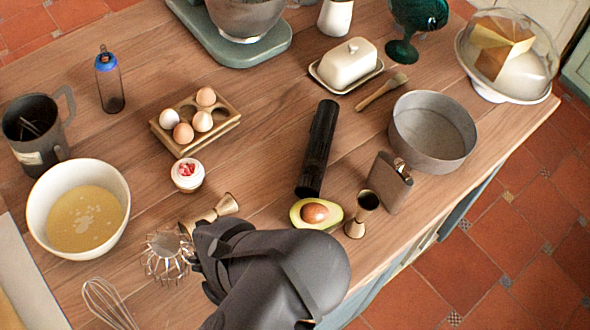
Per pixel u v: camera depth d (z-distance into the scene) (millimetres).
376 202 924
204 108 1078
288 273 379
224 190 1009
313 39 1303
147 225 940
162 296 867
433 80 1286
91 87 1109
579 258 2152
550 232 2212
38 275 843
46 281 840
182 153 1012
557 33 2749
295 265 385
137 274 882
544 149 2511
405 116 1192
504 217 2220
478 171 1137
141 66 1166
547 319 1952
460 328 1886
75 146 1013
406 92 1244
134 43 1208
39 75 1108
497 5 2991
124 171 998
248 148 1076
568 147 2555
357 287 957
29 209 817
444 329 1876
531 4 2786
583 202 2350
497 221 2201
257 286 383
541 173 2412
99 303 838
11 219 894
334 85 1196
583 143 2598
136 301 853
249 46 1201
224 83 1170
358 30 1354
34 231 803
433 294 1956
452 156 1145
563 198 2343
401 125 1174
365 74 1241
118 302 846
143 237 925
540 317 1954
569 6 2583
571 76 2712
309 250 392
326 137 1061
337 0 1314
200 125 1031
